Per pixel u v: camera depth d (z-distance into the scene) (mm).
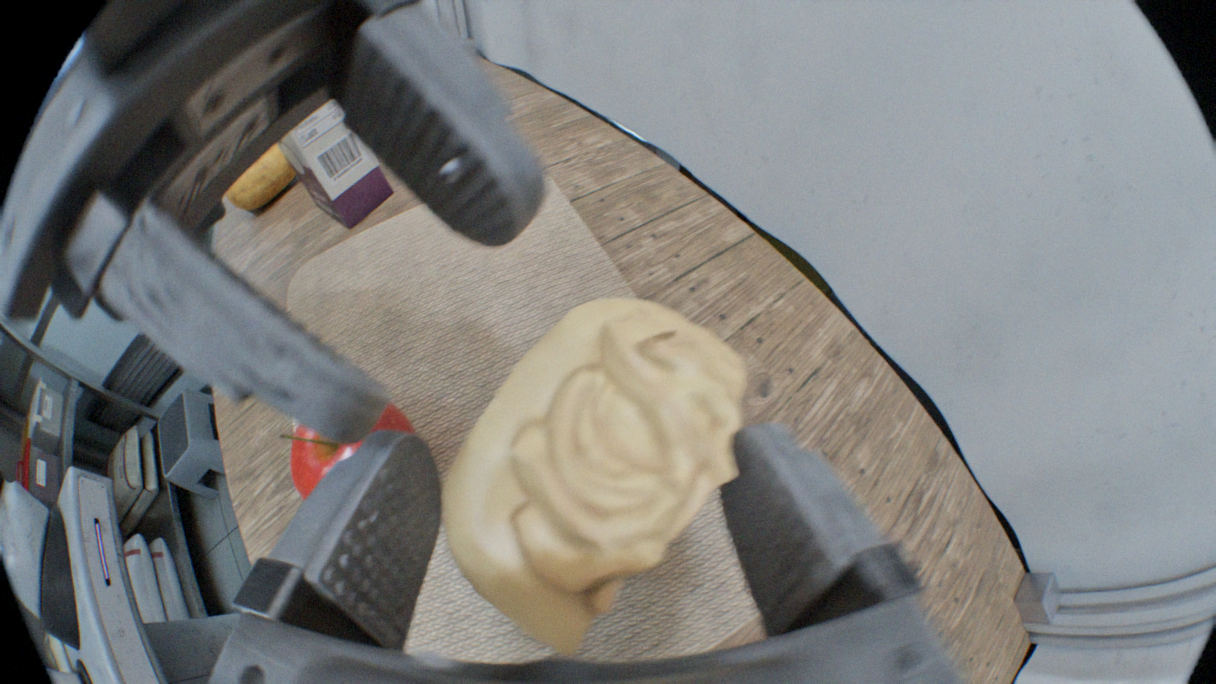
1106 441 99
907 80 126
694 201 303
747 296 263
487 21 365
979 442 207
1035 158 87
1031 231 110
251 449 184
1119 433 88
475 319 235
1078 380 116
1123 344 79
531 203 64
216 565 680
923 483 213
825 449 219
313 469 126
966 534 197
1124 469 86
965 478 216
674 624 171
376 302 236
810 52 155
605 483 86
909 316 218
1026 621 157
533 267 256
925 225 173
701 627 171
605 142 334
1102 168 53
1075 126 55
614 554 77
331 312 230
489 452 96
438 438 202
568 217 279
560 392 104
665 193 304
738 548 87
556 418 99
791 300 266
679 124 294
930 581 184
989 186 121
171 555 521
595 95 344
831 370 244
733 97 226
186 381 783
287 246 259
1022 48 56
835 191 221
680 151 317
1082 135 54
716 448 86
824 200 234
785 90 189
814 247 272
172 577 481
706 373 93
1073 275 98
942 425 529
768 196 267
